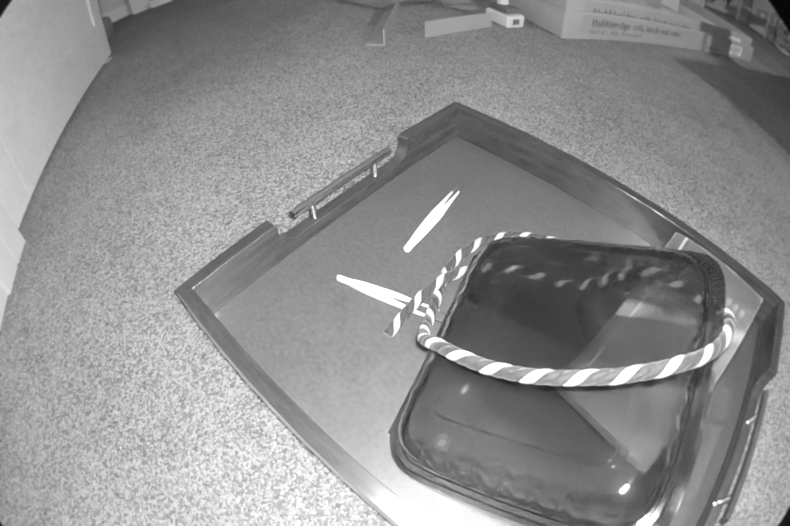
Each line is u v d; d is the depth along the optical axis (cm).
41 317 42.0
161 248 48.8
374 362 37.3
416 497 29.5
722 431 29.3
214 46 97.5
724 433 29.1
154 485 30.2
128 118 74.6
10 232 47.0
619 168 56.6
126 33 136.8
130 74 94.5
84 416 33.9
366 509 30.0
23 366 37.0
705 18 136.6
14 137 51.7
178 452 32.6
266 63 83.8
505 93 70.5
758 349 33.2
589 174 46.6
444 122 54.8
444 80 73.6
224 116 69.0
